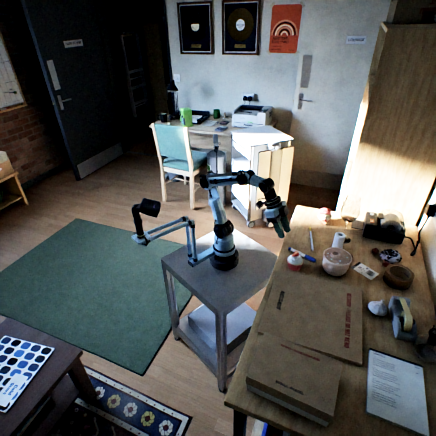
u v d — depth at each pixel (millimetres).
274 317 1092
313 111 3322
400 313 1080
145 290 2450
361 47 2863
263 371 867
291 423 823
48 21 3285
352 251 1397
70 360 1506
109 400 1756
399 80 1281
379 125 1398
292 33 3150
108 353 2001
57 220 3352
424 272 1273
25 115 3796
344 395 878
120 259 2773
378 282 1235
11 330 1663
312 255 1383
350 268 1306
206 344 1871
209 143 4006
